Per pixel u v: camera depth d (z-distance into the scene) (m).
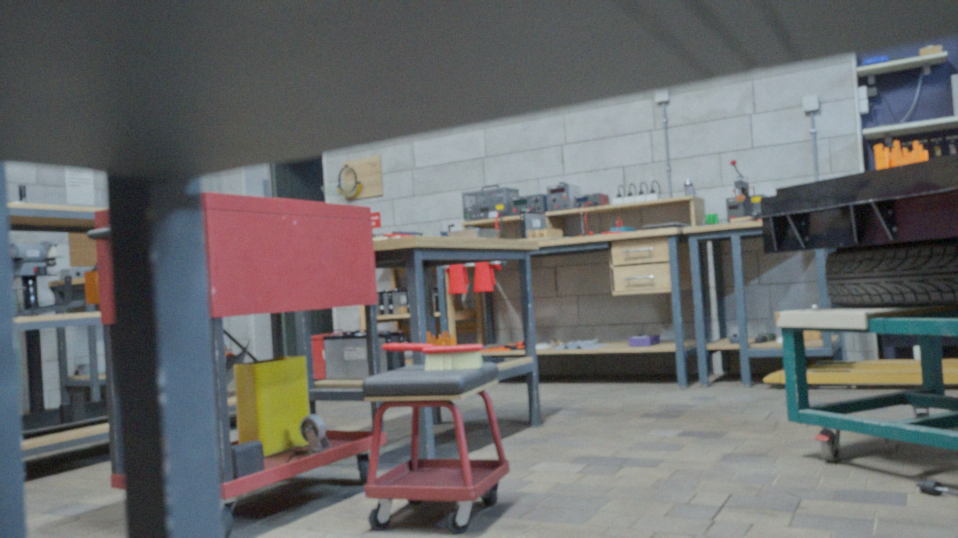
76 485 2.848
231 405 3.785
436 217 5.698
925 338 2.741
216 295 1.982
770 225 2.533
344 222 2.442
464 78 0.281
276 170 6.904
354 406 4.407
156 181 0.453
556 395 4.296
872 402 2.618
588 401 4.007
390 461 2.892
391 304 5.382
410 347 2.140
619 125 5.011
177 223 0.464
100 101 0.279
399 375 2.041
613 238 4.331
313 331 7.263
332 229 2.390
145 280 0.451
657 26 0.237
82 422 3.210
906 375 3.662
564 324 5.223
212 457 0.475
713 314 4.745
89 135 0.330
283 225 2.207
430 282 3.652
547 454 2.829
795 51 0.276
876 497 2.042
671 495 2.193
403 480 2.193
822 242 2.351
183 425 0.458
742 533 1.835
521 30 0.233
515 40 0.242
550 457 2.778
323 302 2.332
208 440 0.473
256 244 2.113
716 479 2.331
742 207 4.340
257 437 2.441
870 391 3.716
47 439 2.997
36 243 5.329
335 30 0.221
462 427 1.974
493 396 4.430
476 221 5.213
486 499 2.218
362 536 2.017
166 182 0.459
